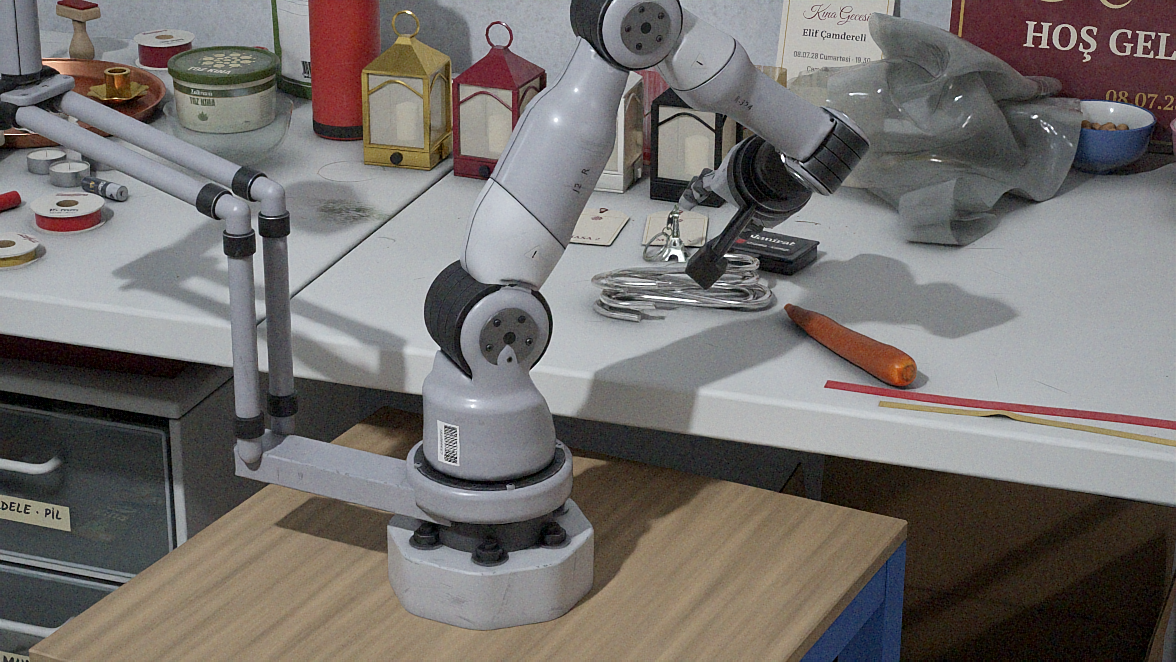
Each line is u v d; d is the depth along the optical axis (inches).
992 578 104.26
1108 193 92.20
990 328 79.87
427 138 93.84
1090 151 92.92
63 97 73.99
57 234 87.65
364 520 75.73
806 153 70.52
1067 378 76.14
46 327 82.51
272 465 71.87
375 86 93.88
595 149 67.06
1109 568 102.43
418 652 68.28
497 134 92.66
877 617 75.79
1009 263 85.35
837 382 75.73
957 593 104.92
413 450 71.14
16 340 95.12
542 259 67.52
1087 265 85.20
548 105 66.99
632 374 76.29
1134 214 90.05
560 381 76.77
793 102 69.97
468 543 69.79
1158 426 72.83
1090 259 85.74
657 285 79.94
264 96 98.73
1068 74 97.09
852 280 83.80
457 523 69.60
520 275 67.45
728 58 68.16
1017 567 103.81
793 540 74.60
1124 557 102.14
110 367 94.37
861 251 86.40
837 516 76.10
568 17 105.37
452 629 69.48
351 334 79.20
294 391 72.98
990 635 105.02
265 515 76.02
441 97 95.27
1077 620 103.30
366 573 72.54
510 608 69.35
